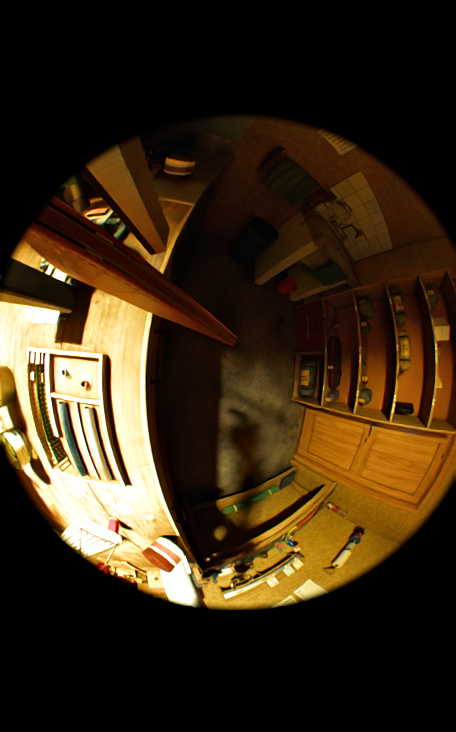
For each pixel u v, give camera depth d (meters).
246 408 1.284
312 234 0.603
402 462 0.419
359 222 0.475
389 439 0.663
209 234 1.058
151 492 0.138
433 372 0.275
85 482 0.074
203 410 1.081
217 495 1.116
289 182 0.354
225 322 1.173
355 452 0.977
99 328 0.119
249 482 1.331
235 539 0.639
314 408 1.648
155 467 0.151
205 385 1.092
